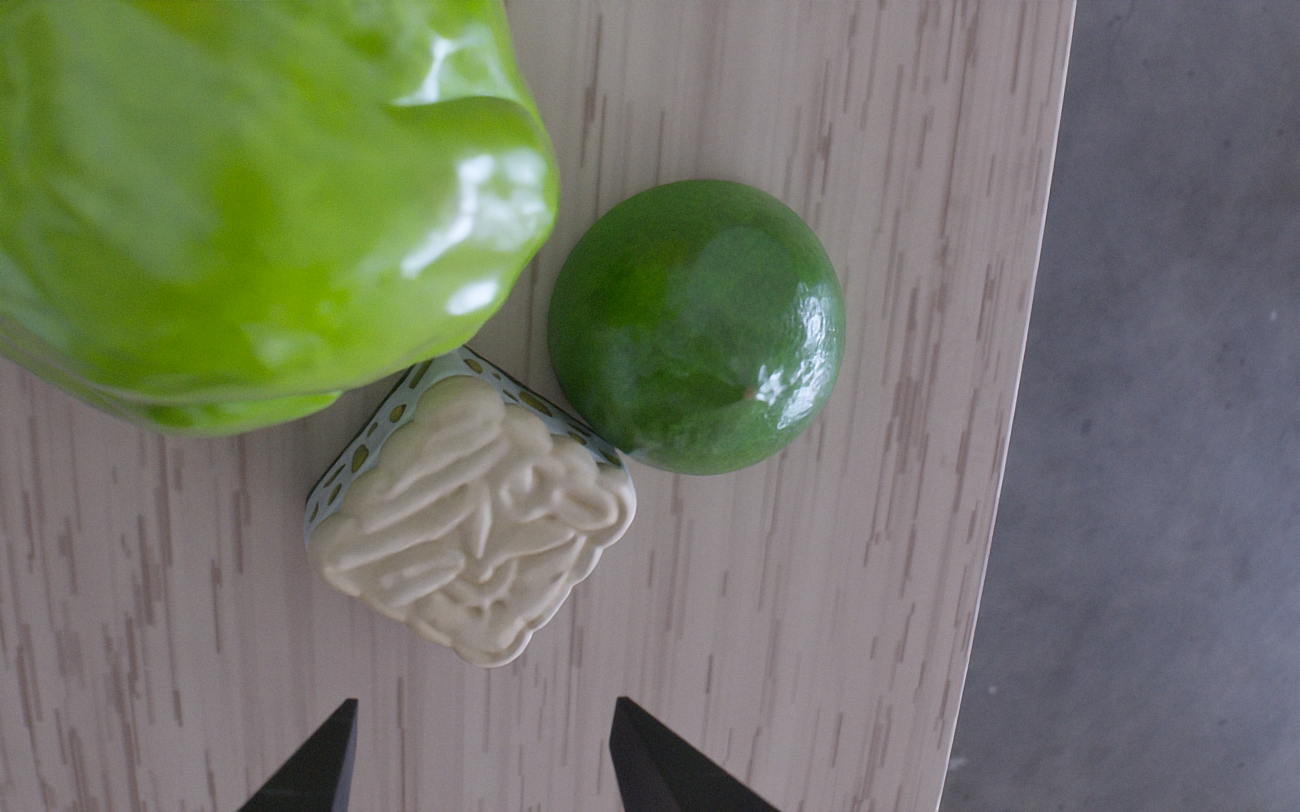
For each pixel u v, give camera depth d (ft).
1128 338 4.551
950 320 0.777
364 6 0.422
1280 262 4.696
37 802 0.674
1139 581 4.855
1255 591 5.083
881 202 0.745
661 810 0.481
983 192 0.763
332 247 0.410
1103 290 4.468
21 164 0.377
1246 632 5.129
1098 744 5.018
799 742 0.820
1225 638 5.096
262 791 0.436
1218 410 4.769
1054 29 0.753
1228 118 4.468
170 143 0.384
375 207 0.418
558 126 0.678
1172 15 4.300
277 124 0.398
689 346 0.633
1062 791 5.025
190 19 0.395
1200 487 4.836
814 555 0.787
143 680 0.677
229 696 0.695
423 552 0.632
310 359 0.428
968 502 0.813
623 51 0.680
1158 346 4.603
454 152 0.440
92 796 0.683
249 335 0.407
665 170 0.701
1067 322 4.451
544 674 0.751
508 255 0.476
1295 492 5.014
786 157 0.720
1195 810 5.333
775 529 0.774
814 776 0.831
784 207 0.708
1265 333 4.754
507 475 0.634
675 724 0.787
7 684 0.654
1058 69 0.760
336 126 0.412
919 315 0.769
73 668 0.664
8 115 0.375
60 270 0.388
